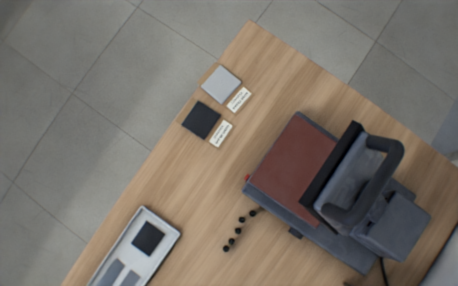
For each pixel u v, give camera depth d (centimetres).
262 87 106.2
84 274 101.5
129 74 198.5
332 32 201.0
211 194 103.6
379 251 89.0
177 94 197.7
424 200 103.6
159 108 197.0
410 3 202.9
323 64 199.4
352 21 201.6
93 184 193.5
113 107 197.0
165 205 103.3
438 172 104.3
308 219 93.4
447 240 104.5
